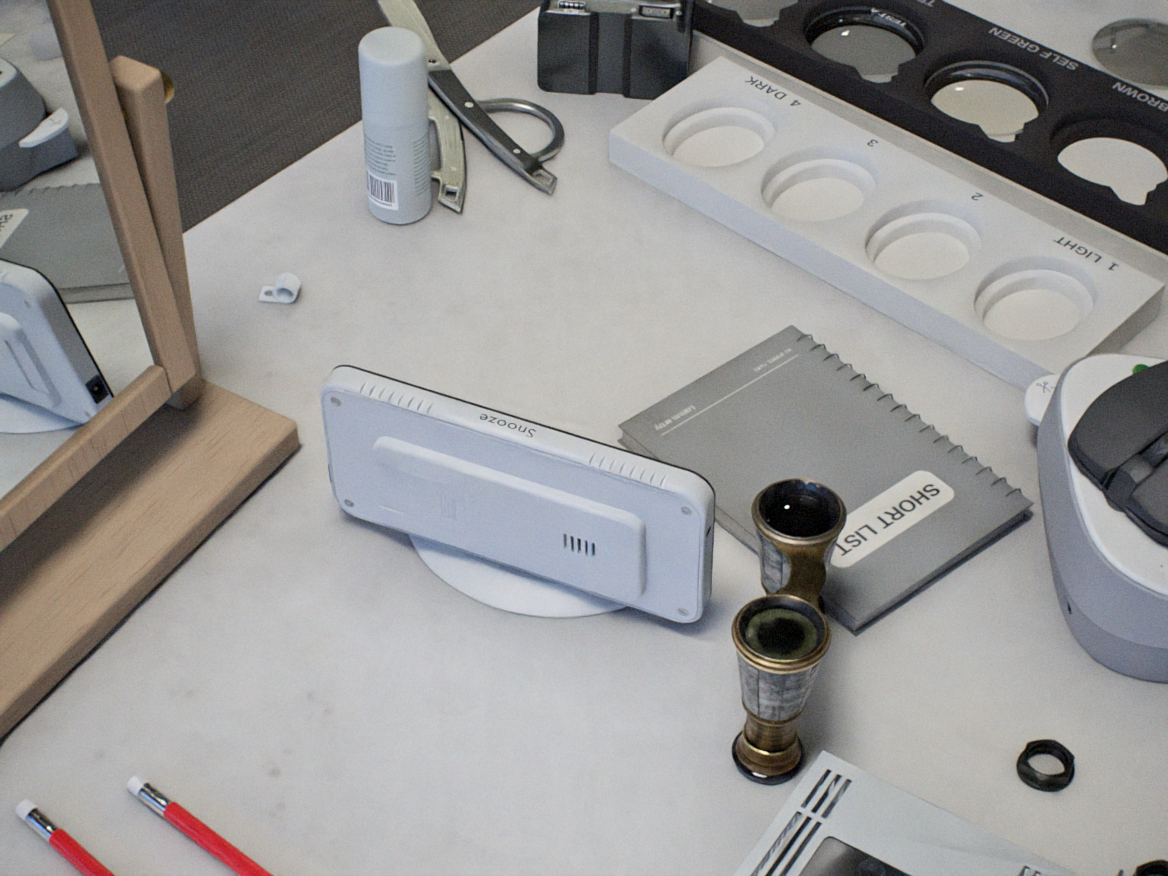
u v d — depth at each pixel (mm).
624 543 947
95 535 995
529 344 1110
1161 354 1113
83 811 917
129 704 955
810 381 1081
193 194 2371
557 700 960
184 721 949
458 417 944
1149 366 1033
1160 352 1114
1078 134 1218
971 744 948
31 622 960
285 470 1049
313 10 2599
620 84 1243
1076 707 963
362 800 923
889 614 996
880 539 1012
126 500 1009
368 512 1011
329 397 965
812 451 1049
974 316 1100
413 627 986
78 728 945
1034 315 1126
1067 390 1009
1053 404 1010
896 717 957
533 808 922
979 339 1094
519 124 1228
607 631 986
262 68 2522
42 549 988
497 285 1139
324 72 2519
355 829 913
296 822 915
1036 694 967
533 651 978
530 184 1194
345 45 2554
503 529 972
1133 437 960
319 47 2550
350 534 1022
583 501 944
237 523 1026
